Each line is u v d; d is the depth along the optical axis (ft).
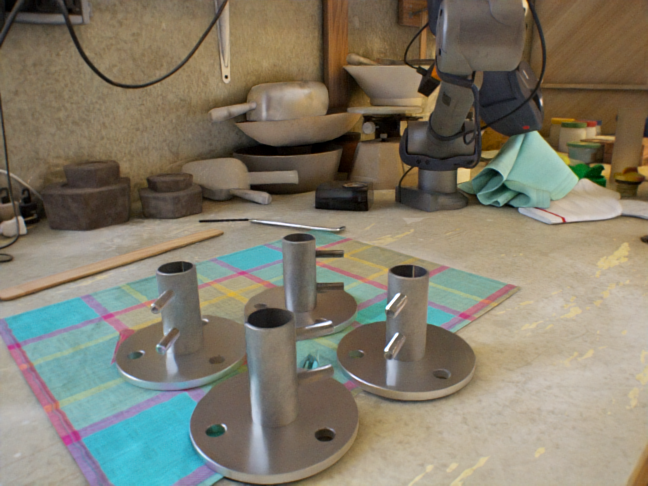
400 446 0.879
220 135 3.154
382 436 0.906
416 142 2.511
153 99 2.792
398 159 3.048
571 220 2.275
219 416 0.927
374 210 2.552
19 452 0.861
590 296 1.486
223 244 2.035
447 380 1.032
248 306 1.397
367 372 1.067
